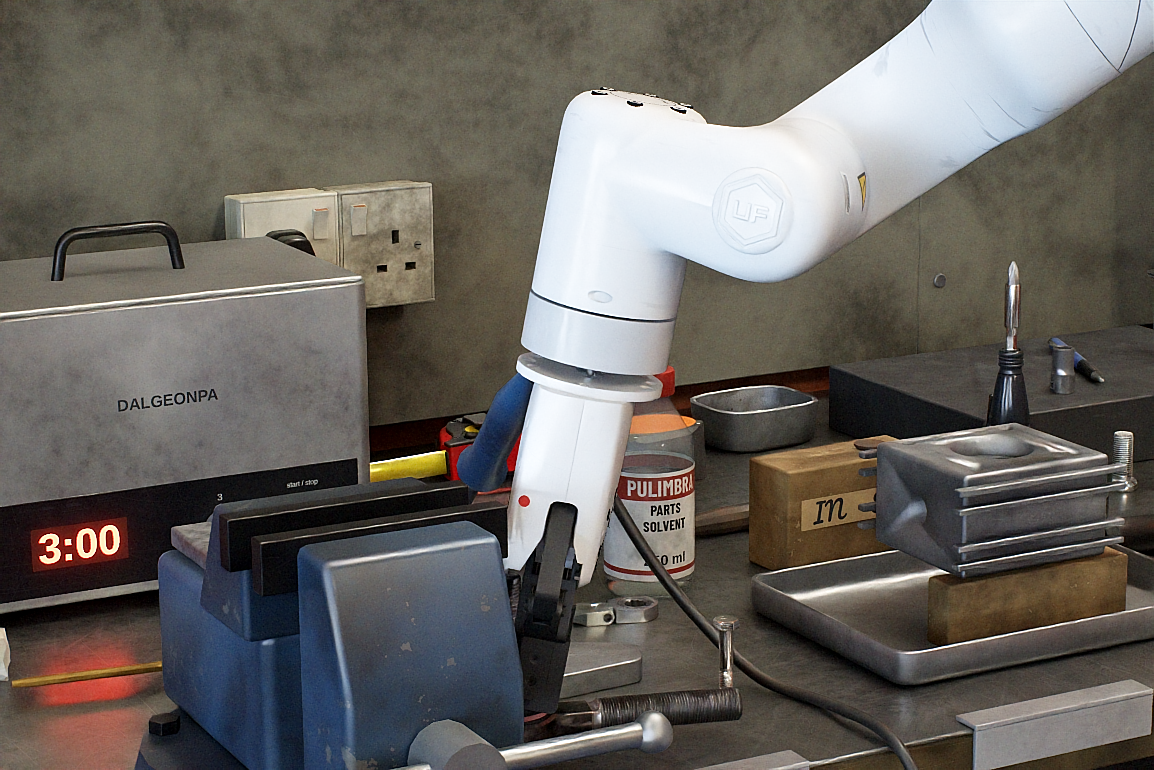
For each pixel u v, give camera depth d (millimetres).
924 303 2187
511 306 2010
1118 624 1564
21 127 1809
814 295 2135
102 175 1842
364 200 1895
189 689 1390
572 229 1323
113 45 1827
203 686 1369
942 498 1563
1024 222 2217
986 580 1556
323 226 1883
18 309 1590
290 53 1888
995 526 1557
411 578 1219
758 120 2078
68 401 1607
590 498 1332
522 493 1333
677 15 2026
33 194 1822
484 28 1954
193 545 1390
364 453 1706
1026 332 2241
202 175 1876
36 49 1803
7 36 1792
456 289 1986
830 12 2089
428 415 1996
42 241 1831
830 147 1320
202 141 1871
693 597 1671
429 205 1920
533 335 1345
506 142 1981
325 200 1881
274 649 1287
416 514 1261
